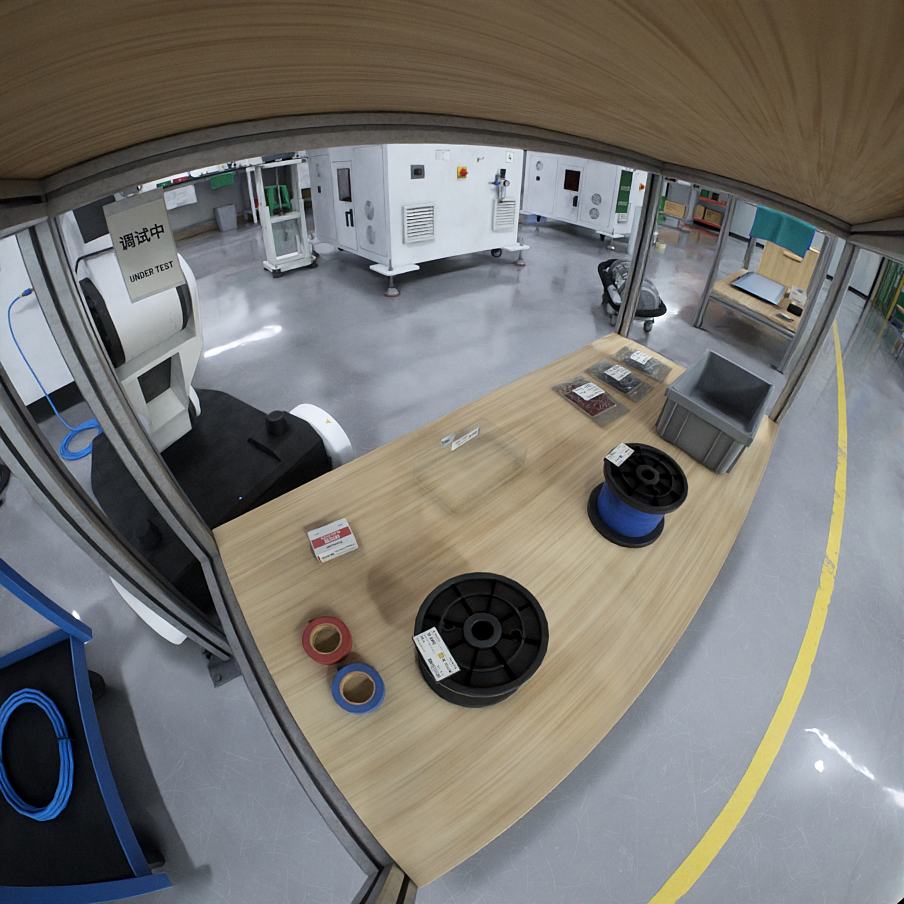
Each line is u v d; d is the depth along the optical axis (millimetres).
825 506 794
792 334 1309
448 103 292
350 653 404
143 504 632
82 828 160
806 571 646
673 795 352
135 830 247
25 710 263
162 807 303
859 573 594
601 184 2790
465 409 783
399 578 490
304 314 1738
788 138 129
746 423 746
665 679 528
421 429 733
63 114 77
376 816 250
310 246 2883
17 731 225
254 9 60
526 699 359
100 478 674
